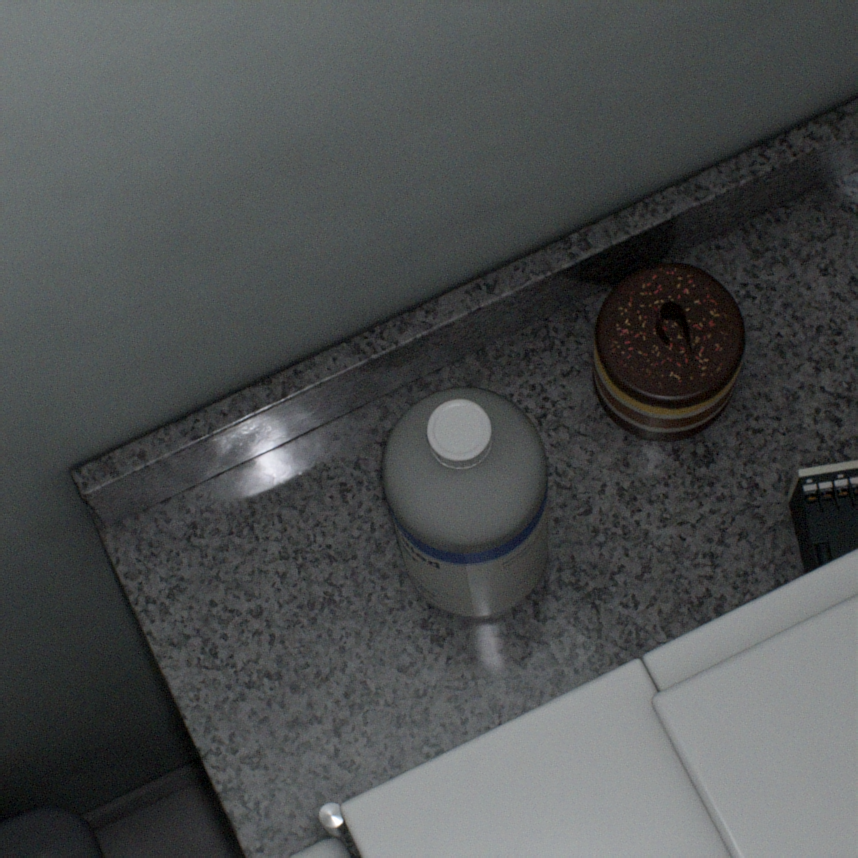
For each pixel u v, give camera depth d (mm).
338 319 1212
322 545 1277
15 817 1738
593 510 1275
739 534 1266
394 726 1244
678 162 1235
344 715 1247
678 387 1215
